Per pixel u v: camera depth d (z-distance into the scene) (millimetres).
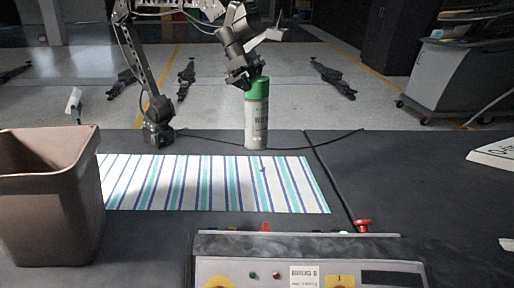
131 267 690
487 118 3346
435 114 3284
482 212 828
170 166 1049
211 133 1264
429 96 3363
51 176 539
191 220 817
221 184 952
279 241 615
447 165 1016
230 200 884
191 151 1137
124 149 1164
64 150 738
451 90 3185
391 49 4877
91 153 660
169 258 710
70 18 12375
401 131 1240
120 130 1309
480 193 894
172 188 940
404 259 566
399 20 4649
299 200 877
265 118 784
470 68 3072
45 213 595
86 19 12368
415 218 799
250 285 569
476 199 871
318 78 5031
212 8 720
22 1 12115
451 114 3275
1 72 5462
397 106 3881
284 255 584
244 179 972
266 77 760
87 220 650
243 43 734
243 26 679
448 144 1138
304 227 785
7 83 5267
